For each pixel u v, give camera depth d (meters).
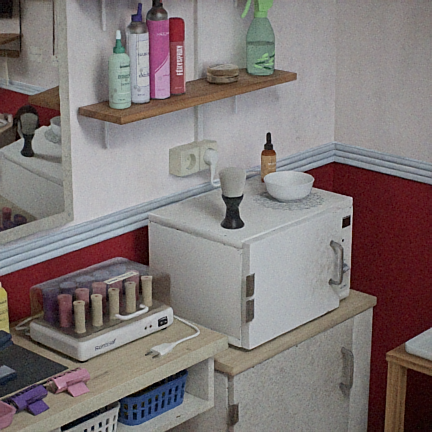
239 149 3.212
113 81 2.709
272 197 2.988
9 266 2.701
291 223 2.816
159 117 2.965
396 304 3.500
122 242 2.962
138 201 2.973
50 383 2.435
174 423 2.663
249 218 2.841
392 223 3.443
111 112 2.699
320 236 2.876
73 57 2.721
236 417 2.765
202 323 2.848
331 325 2.970
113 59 2.695
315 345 2.946
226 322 2.794
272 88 3.259
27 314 2.783
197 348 2.622
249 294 2.722
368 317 3.095
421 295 3.433
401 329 3.509
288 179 3.008
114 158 2.883
